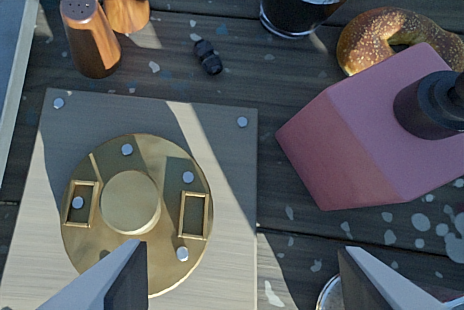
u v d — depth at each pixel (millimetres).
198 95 392
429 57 268
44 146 355
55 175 346
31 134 376
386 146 248
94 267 94
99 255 311
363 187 272
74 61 384
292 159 361
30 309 314
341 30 418
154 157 337
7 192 359
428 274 345
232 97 392
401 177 243
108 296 83
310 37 415
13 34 406
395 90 256
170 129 362
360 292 89
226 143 358
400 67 265
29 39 392
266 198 360
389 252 349
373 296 81
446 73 232
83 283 85
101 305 82
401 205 362
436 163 244
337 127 267
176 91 393
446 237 354
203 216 316
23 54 376
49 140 357
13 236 330
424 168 243
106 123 362
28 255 326
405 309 73
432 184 243
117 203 243
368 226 355
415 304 75
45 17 418
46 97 370
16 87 364
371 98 255
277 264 343
